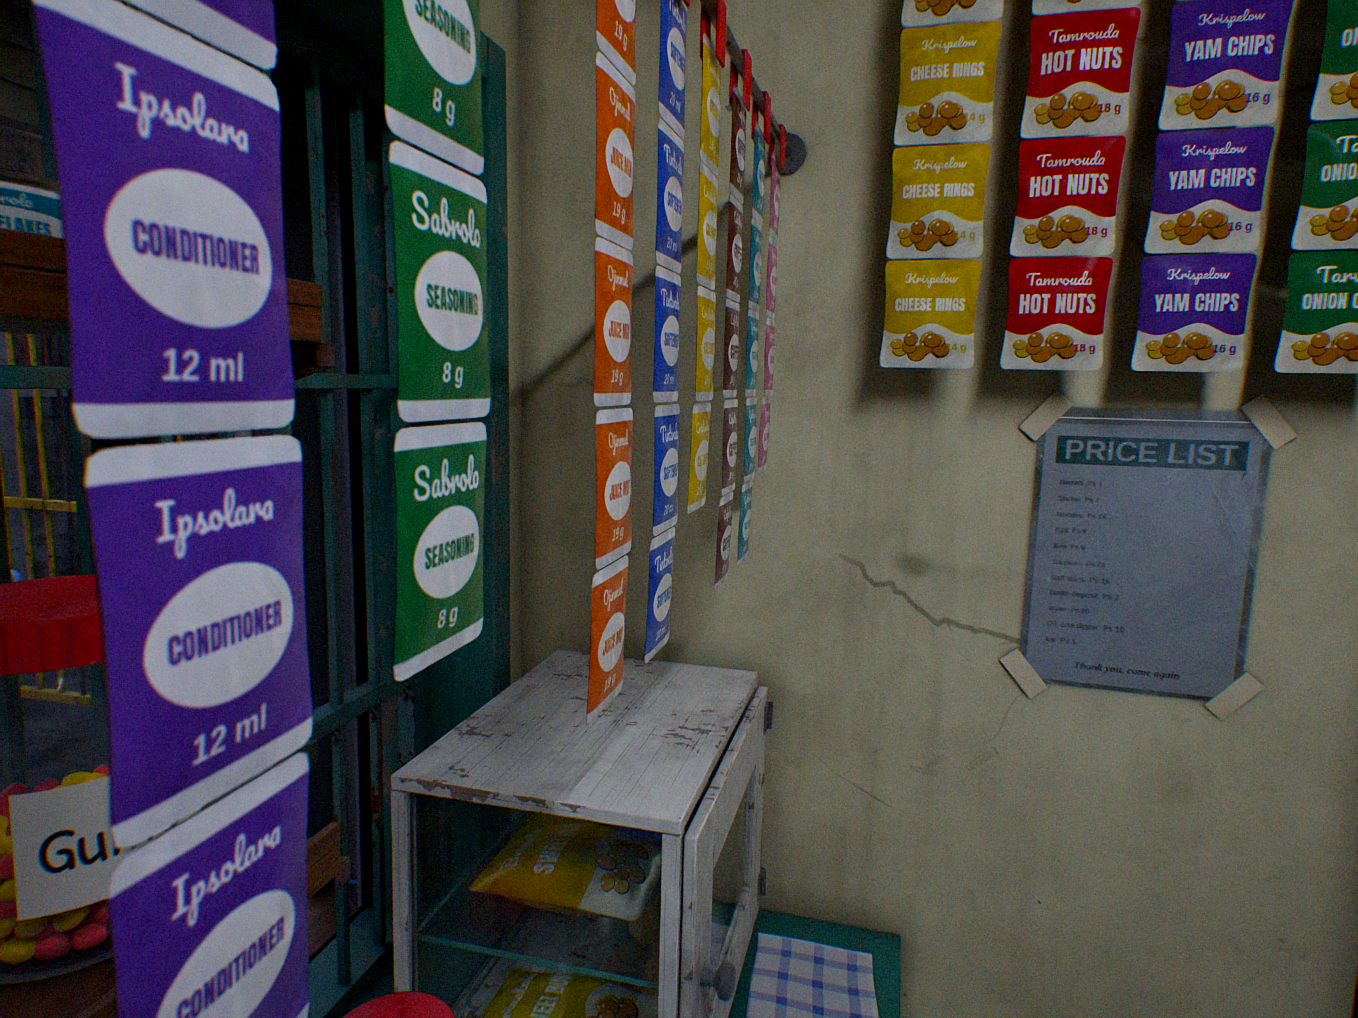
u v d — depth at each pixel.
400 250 0.261
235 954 0.213
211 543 0.194
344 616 1.122
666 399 0.562
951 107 0.885
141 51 0.174
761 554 1.074
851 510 1.037
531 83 1.068
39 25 0.156
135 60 0.173
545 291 1.100
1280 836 0.964
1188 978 1.011
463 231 0.293
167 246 0.179
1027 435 0.974
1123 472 0.952
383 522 1.037
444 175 0.283
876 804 1.079
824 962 1.029
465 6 0.287
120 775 0.178
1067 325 0.883
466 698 1.040
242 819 0.213
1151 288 0.865
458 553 0.306
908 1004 1.104
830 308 1.011
